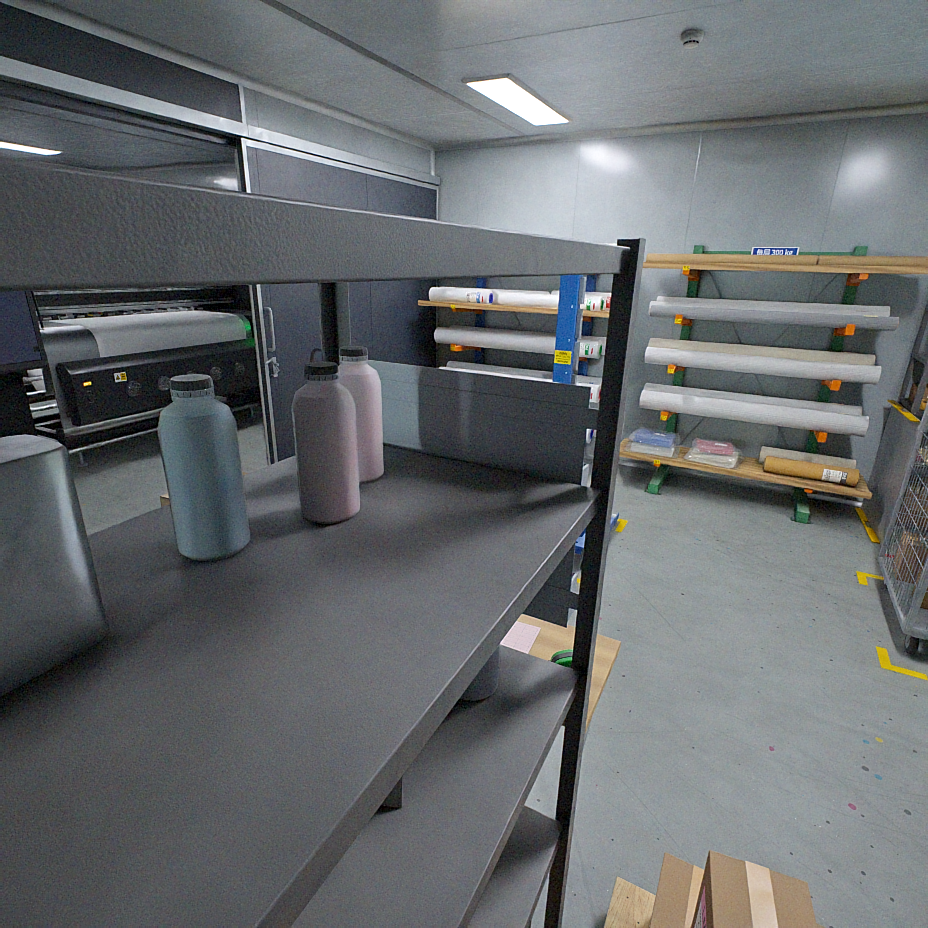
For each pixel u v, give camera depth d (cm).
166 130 313.3
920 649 287.3
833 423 407.8
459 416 88.8
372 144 464.4
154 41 295.0
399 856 61.8
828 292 428.2
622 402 73.6
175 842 30.4
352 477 66.9
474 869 60.7
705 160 440.0
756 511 444.5
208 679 42.0
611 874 177.8
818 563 368.3
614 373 74.8
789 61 301.8
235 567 57.1
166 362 521.9
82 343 475.1
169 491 57.9
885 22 252.9
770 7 240.0
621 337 73.0
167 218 16.6
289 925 29.1
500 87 350.1
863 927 165.7
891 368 424.1
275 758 35.5
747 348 441.3
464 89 362.3
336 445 63.7
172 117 305.4
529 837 99.4
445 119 440.1
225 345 582.1
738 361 426.5
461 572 57.1
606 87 351.6
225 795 33.0
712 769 215.6
